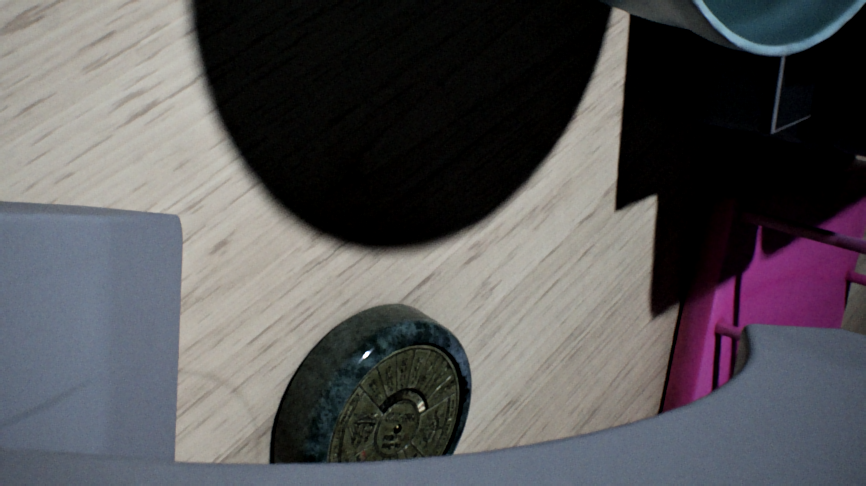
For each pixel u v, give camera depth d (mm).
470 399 333
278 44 256
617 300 420
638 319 438
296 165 272
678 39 395
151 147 238
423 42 293
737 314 471
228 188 257
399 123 296
